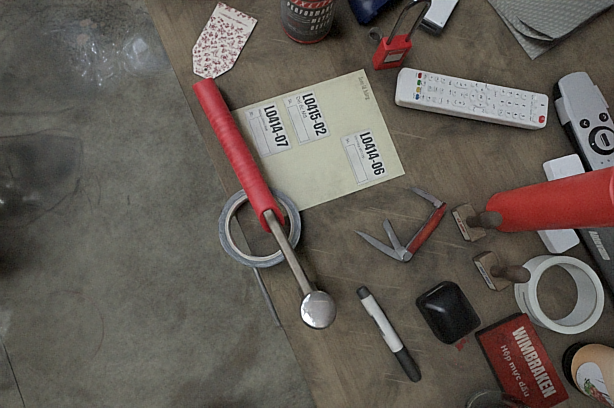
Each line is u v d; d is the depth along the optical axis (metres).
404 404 0.387
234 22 0.428
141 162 1.228
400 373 0.391
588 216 0.284
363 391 0.387
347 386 0.387
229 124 0.363
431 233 0.411
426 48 0.437
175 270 1.191
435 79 0.409
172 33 0.425
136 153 1.231
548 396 0.381
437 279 0.405
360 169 0.414
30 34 1.263
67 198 1.203
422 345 0.396
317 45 0.431
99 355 1.150
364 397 0.386
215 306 1.183
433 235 0.410
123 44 1.274
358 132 0.419
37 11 1.274
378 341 0.394
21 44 1.257
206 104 0.367
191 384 1.152
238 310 1.185
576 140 0.416
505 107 0.413
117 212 1.205
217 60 0.421
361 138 0.419
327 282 0.399
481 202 0.418
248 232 0.401
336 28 0.435
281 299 0.395
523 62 0.441
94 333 1.157
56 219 1.193
